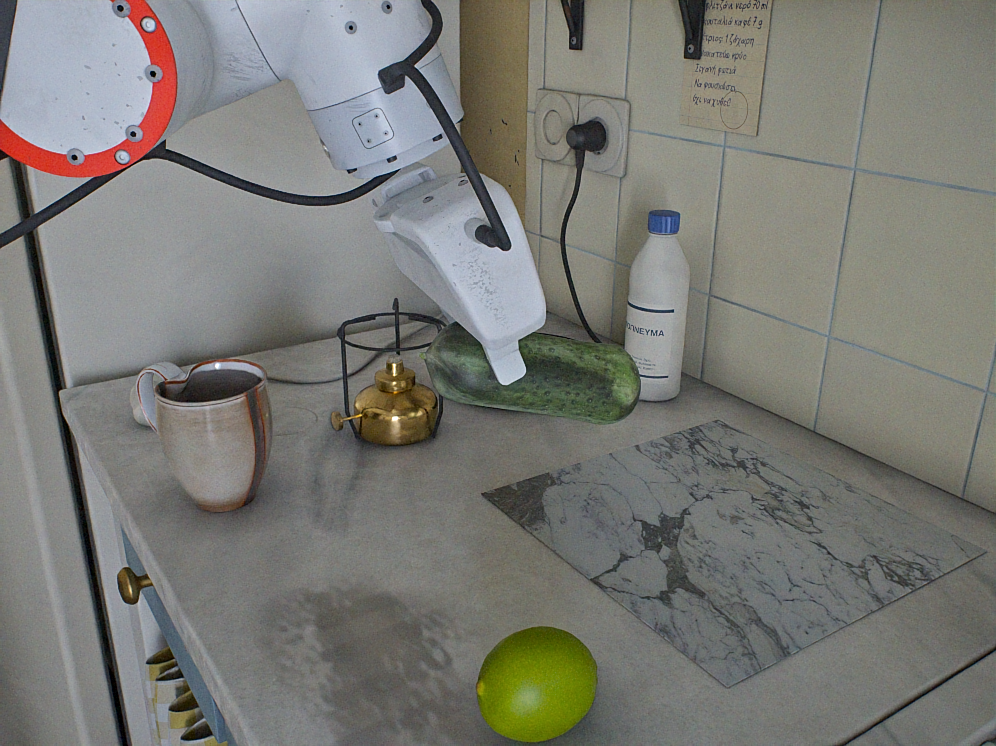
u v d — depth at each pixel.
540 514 0.741
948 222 0.736
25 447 0.999
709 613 0.624
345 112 0.473
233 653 0.583
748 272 0.921
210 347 1.088
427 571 0.668
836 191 0.817
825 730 0.527
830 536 0.716
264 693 0.550
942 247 0.744
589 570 0.669
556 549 0.694
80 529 1.100
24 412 0.988
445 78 0.491
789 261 0.876
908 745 0.517
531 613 0.624
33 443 1.005
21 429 0.991
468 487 0.784
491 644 0.594
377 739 0.517
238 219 1.057
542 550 0.696
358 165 0.488
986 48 0.684
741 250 0.923
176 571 0.665
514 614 0.623
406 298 1.215
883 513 0.749
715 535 0.715
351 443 0.859
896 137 0.759
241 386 0.767
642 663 0.578
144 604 1.016
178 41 0.364
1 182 0.916
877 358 0.816
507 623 0.614
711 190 0.941
